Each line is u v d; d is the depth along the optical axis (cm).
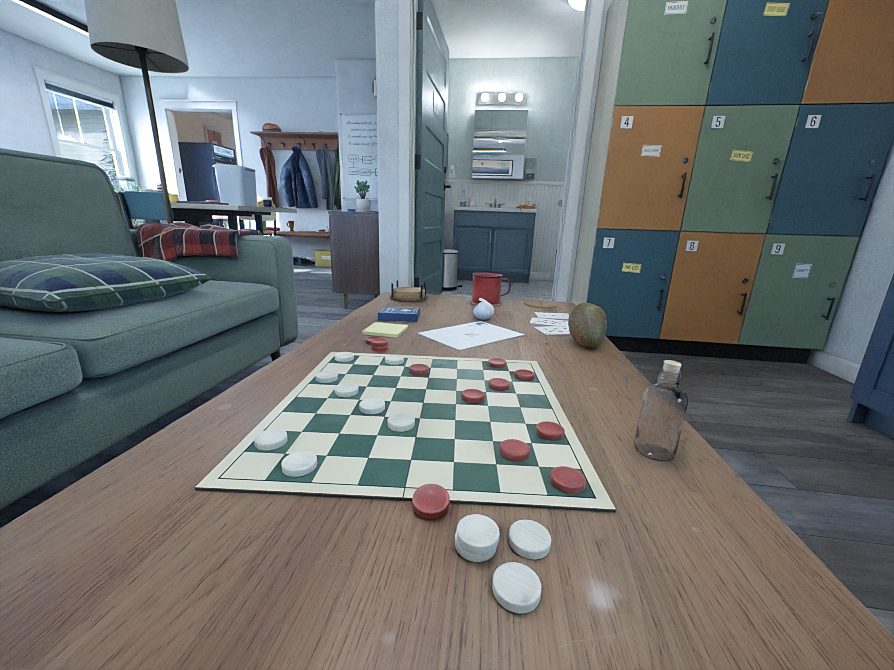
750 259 196.1
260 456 37.7
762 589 26.2
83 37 431.4
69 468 81.1
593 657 21.6
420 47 239.5
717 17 172.0
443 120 325.8
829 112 176.3
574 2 310.8
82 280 89.1
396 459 38.0
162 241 148.5
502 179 469.1
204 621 22.8
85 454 83.8
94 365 83.1
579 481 34.7
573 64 428.9
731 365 205.4
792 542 30.2
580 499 33.4
